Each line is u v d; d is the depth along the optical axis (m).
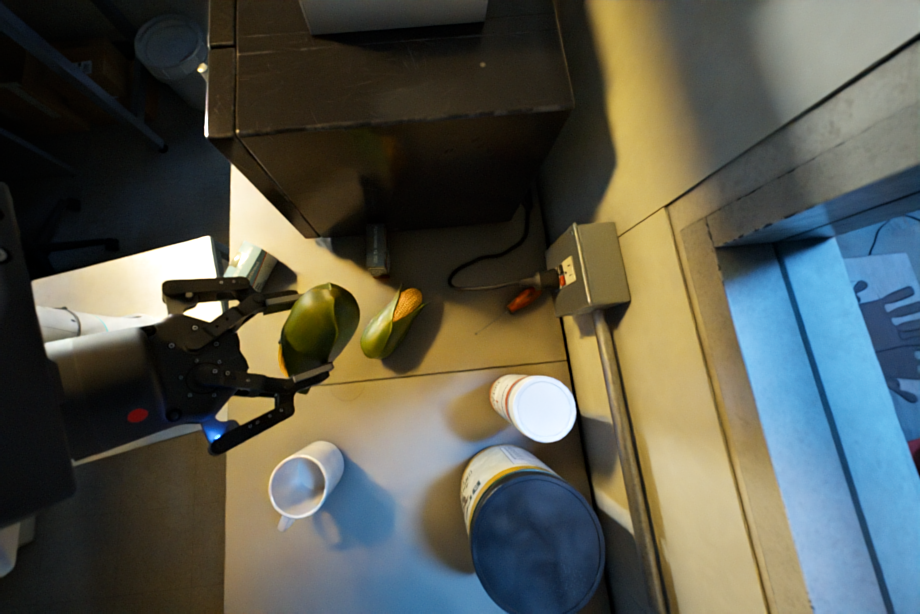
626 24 0.353
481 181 0.459
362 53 0.347
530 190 0.624
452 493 0.532
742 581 0.279
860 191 0.186
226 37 0.352
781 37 0.212
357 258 0.607
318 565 0.512
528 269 0.604
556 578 0.365
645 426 0.387
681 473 0.337
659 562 0.386
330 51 0.347
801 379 0.255
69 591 1.292
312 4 0.322
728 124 0.252
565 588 0.364
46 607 1.281
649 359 0.369
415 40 0.351
